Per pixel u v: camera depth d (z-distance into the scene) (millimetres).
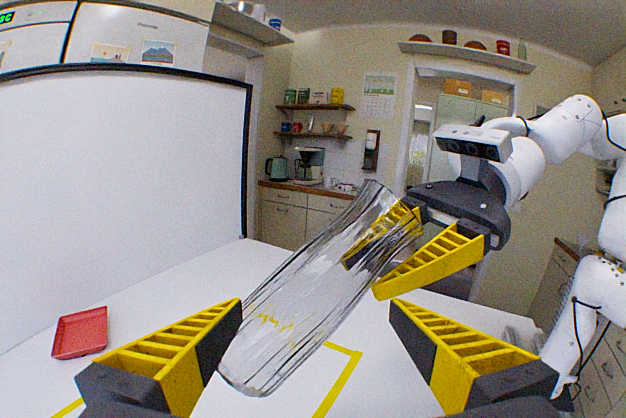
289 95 2089
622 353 543
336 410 426
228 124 915
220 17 1140
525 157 251
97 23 318
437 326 117
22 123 224
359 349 593
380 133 2020
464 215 231
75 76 318
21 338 295
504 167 241
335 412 421
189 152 793
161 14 505
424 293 869
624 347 559
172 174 756
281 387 464
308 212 2141
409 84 1772
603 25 435
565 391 366
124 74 457
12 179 245
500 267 1926
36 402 200
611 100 811
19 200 281
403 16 1470
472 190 245
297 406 425
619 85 660
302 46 2007
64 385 284
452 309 781
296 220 2217
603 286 276
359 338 631
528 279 1831
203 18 685
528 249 1769
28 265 332
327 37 1886
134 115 549
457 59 1536
